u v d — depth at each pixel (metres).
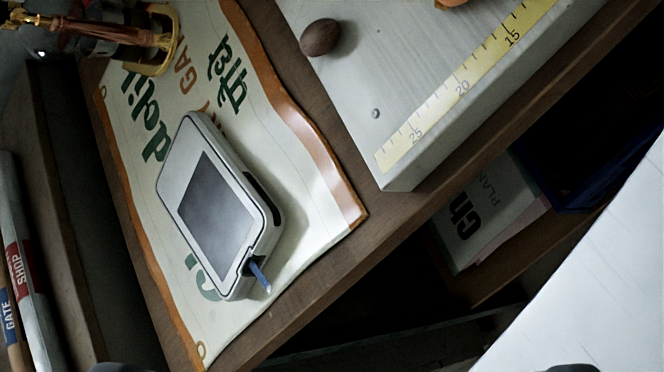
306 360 0.949
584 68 0.426
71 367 0.792
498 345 0.477
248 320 0.644
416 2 0.464
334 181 0.566
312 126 0.587
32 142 0.905
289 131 0.609
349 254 0.555
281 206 0.616
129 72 0.843
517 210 1.016
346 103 0.512
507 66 0.412
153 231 0.783
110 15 0.744
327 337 0.876
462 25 0.436
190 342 0.723
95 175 0.917
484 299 1.109
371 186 0.540
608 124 0.914
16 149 0.964
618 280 0.412
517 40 0.405
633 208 0.406
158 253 0.771
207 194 0.655
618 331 0.409
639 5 0.384
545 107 0.451
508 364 0.470
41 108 0.919
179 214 0.692
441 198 0.507
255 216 0.600
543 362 0.449
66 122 0.942
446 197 0.510
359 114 0.502
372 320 0.954
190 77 0.733
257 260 0.613
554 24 0.390
